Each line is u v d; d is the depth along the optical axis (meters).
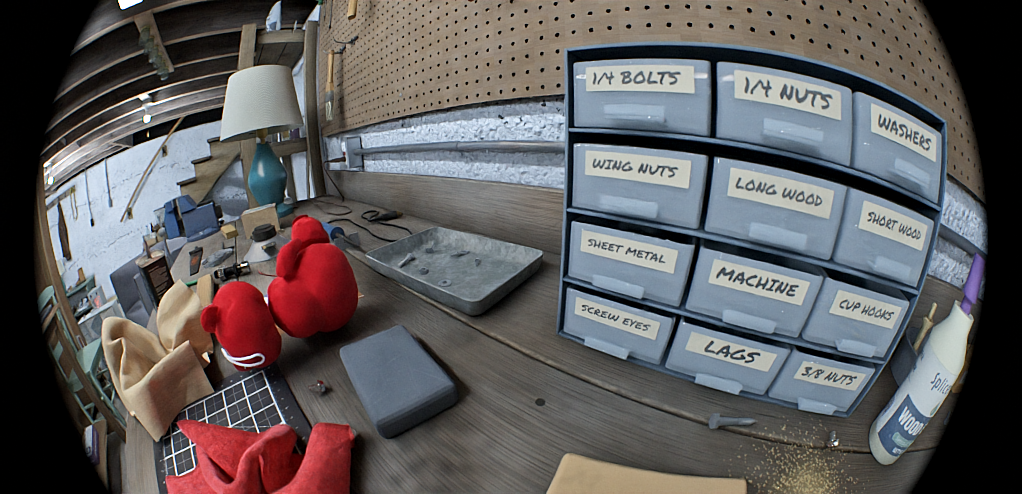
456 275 0.380
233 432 0.107
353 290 0.249
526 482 0.130
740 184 0.139
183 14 0.419
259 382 0.173
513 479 0.133
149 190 1.660
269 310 0.186
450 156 0.580
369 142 0.780
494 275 0.378
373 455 0.140
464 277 0.374
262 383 0.173
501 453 0.151
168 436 0.074
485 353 0.244
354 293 0.252
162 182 1.829
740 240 0.148
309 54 0.862
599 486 0.103
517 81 0.393
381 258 0.412
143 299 0.626
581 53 0.181
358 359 0.196
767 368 0.147
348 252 0.471
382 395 0.166
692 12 0.218
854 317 0.094
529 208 0.457
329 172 1.000
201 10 0.500
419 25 0.475
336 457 0.117
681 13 0.227
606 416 0.174
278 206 0.735
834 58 0.127
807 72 0.097
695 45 0.126
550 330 0.273
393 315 0.296
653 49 0.150
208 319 0.134
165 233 0.471
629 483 0.101
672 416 0.163
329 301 0.224
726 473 0.107
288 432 0.127
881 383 0.087
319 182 1.072
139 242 1.590
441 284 0.352
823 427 0.098
